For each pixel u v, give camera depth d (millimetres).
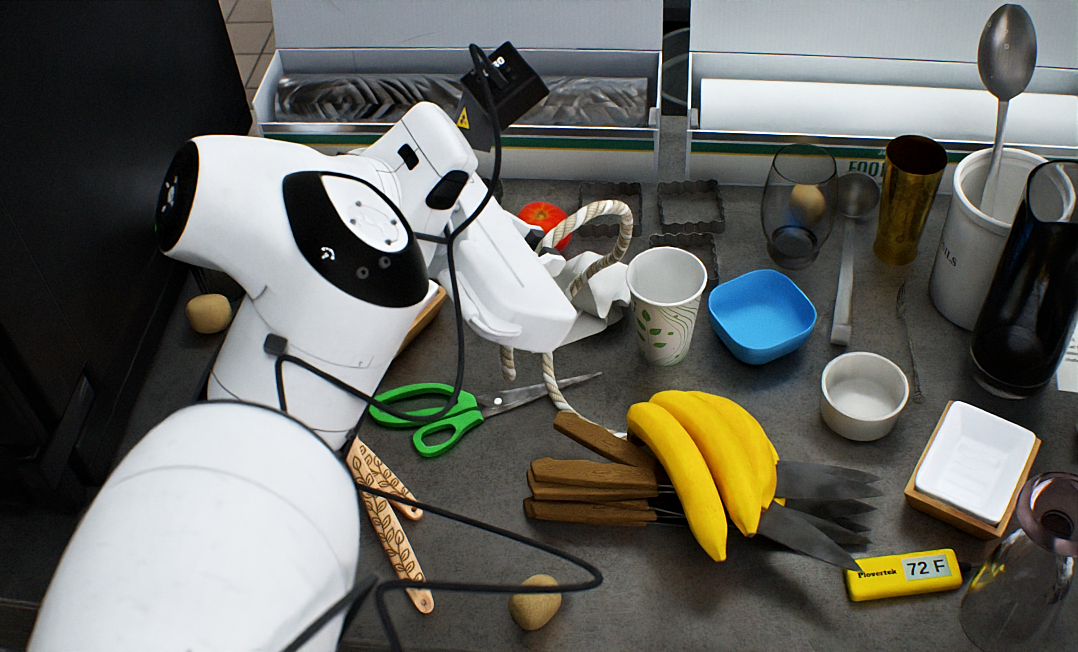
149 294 1197
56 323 1007
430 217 738
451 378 1189
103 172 1081
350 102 1367
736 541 1040
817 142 1289
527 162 1365
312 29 1394
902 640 962
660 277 1166
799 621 982
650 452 1112
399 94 1360
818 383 1153
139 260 1170
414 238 653
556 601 976
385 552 1056
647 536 1050
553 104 1337
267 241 627
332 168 706
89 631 344
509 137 1338
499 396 1162
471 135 736
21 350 949
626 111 1327
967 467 1045
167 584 359
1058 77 1305
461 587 459
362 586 416
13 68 911
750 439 1021
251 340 642
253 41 3190
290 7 1384
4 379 940
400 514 1083
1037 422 1102
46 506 1074
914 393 1136
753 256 1276
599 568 1032
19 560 1070
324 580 410
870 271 1250
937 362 1160
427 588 446
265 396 646
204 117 1316
